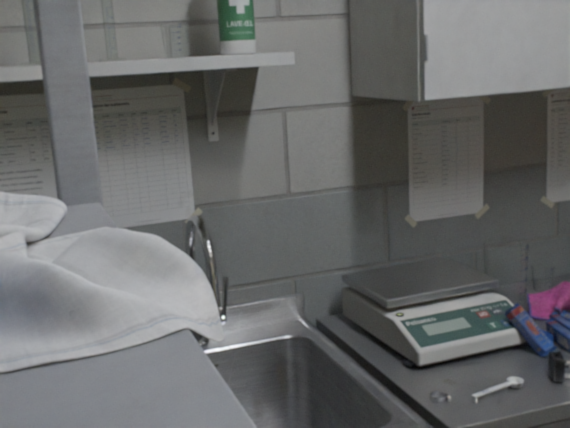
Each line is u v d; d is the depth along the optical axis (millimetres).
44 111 1575
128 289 400
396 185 1883
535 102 1977
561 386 1430
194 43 1656
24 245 455
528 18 1539
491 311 1630
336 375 1581
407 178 1890
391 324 1593
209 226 1738
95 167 656
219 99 1696
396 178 1880
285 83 1741
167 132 1666
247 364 1712
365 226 1874
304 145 1783
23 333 349
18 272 367
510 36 1533
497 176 1977
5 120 1552
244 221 1765
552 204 2048
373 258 1897
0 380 306
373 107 1826
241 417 263
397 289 1663
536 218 2041
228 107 1706
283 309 1816
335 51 1769
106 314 344
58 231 560
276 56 1491
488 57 1524
